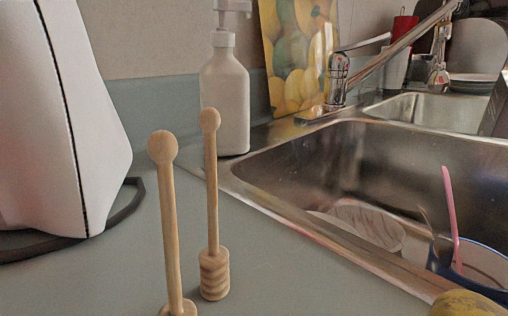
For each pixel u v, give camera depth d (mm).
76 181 219
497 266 373
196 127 503
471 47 1115
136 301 192
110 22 388
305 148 529
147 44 428
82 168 221
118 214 265
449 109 856
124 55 409
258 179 444
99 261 223
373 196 629
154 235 252
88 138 227
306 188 559
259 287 203
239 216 280
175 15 450
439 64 667
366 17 914
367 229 567
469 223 524
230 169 371
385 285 209
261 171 446
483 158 493
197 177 353
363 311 189
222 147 397
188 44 477
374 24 967
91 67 239
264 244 244
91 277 210
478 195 507
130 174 356
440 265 348
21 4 194
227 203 301
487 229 510
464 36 1120
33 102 200
